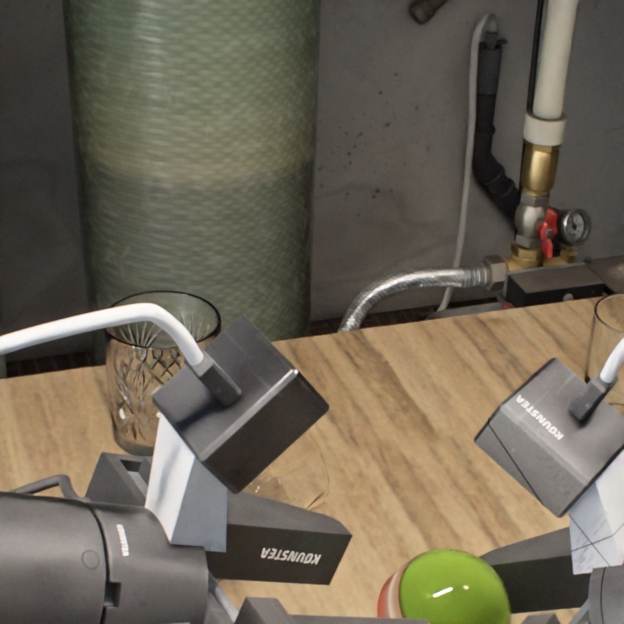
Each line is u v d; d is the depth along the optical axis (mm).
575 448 444
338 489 880
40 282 2257
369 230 2450
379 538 840
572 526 460
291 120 1547
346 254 2461
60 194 2180
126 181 1535
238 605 778
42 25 2012
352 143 2332
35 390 952
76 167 1612
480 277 1491
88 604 396
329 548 519
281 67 1494
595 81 2451
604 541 456
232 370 412
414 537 843
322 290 2487
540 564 535
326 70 2234
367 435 935
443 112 2366
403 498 877
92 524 406
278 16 1455
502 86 2382
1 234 2180
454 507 872
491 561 555
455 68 2325
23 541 386
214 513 422
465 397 986
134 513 424
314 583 525
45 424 918
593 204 2614
